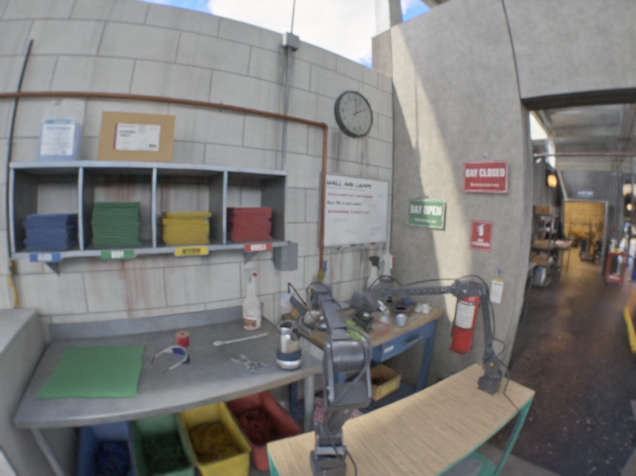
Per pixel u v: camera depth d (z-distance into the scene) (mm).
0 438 299
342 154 1795
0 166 694
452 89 1614
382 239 2069
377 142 1975
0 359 439
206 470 847
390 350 1433
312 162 1666
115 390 693
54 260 704
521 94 1243
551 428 1318
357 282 1973
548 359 2250
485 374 1084
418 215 1887
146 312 1173
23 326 642
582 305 3610
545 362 2208
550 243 4526
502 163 1373
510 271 1377
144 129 898
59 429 687
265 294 1558
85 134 936
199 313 1317
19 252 628
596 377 1711
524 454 1172
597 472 787
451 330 1590
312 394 1070
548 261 4558
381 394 1725
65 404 547
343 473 661
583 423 1240
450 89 1626
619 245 5450
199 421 1253
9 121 691
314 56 1596
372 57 2185
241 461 944
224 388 839
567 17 903
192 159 1257
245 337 1248
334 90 1711
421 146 1865
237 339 1219
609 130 6551
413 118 1901
